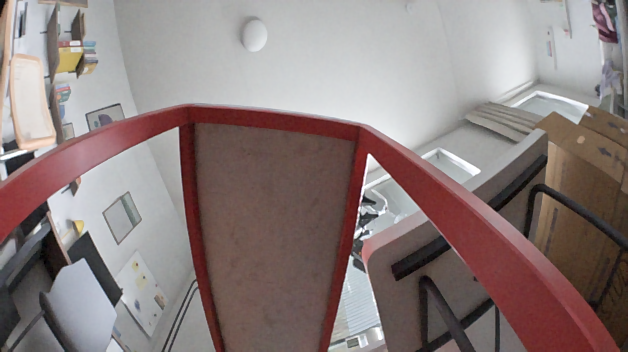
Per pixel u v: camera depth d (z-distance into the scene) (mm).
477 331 629
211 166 385
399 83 2017
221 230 430
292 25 1776
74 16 685
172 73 1768
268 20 1738
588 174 253
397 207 1734
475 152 1642
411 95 2063
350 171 412
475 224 99
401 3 1749
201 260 426
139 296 1301
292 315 525
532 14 1616
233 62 1829
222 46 1765
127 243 1357
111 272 1076
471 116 1970
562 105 1353
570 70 1221
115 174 1373
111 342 584
